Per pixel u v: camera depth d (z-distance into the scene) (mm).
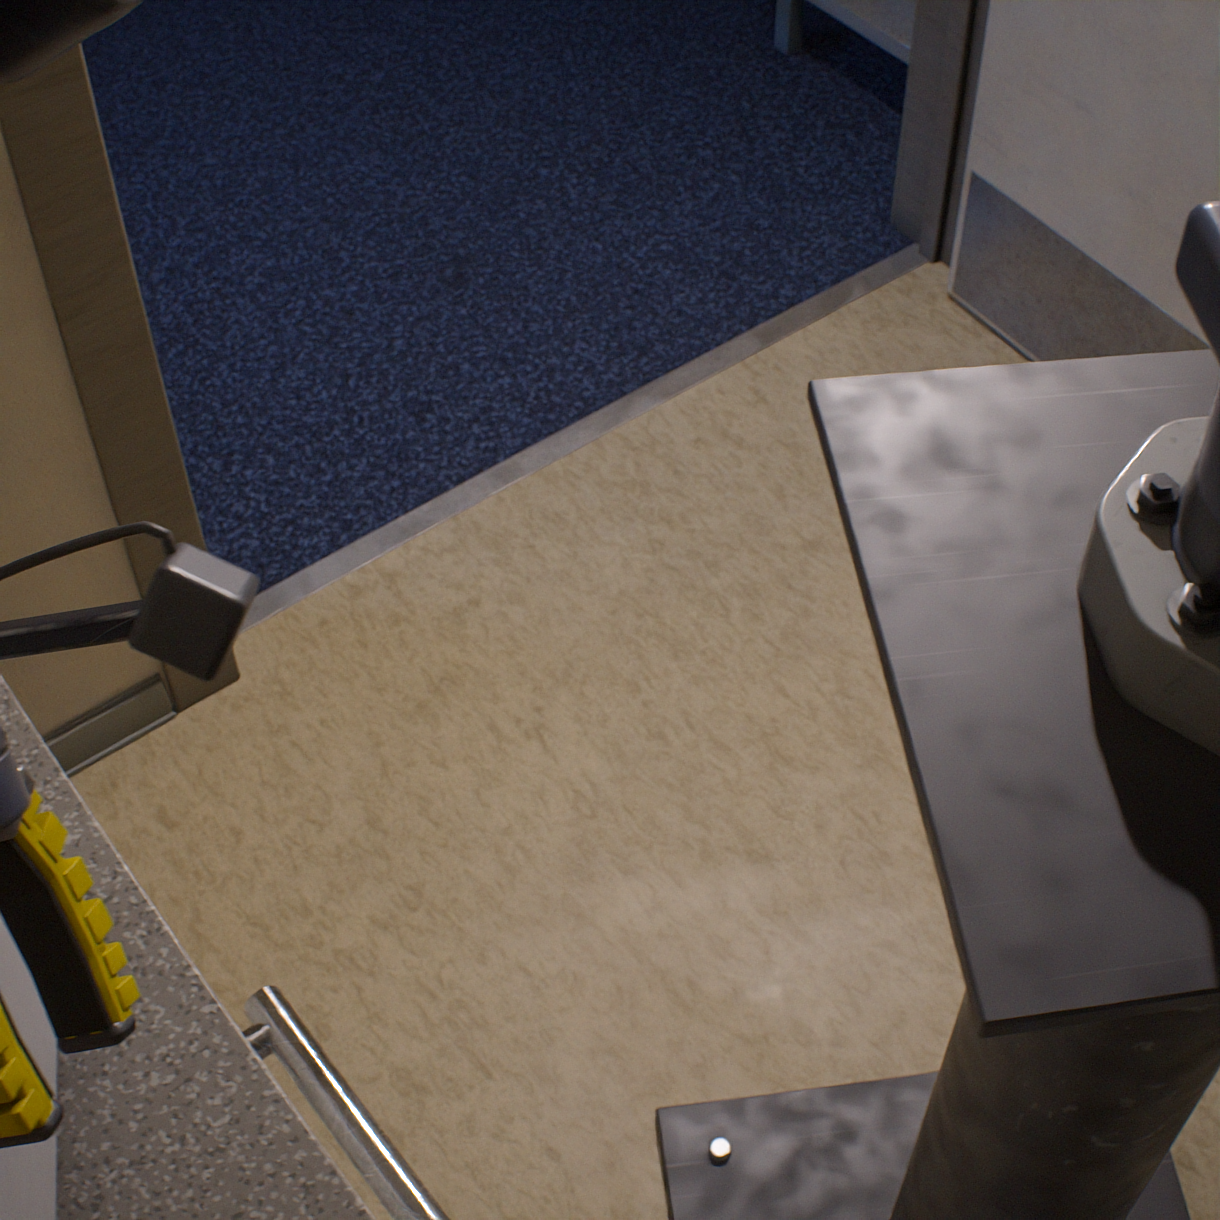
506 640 1950
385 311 2295
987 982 648
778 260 2353
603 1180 1560
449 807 1814
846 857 1772
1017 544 784
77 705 1799
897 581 771
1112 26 1828
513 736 1869
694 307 2294
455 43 2695
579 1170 1566
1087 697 730
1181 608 694
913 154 2286
